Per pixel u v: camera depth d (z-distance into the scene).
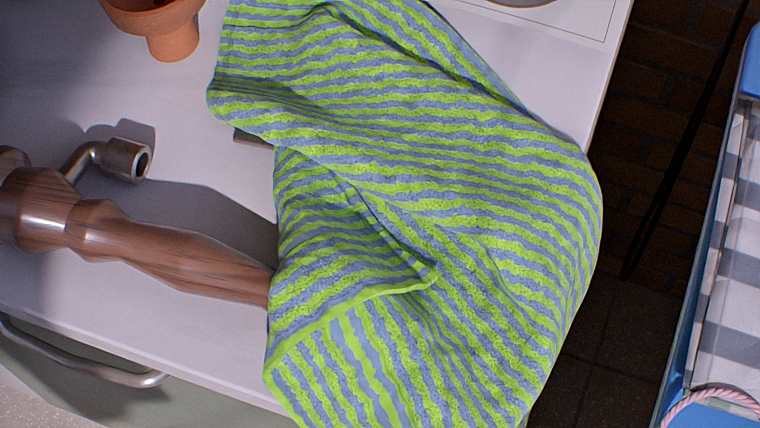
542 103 0.647
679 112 1.080
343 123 0.610
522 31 0.667
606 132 1.168
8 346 0.999
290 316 0.526
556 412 1.457
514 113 0.623
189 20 0.608
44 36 0.675
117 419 1.189
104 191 0.630
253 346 0.593
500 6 0.641
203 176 0.632
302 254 0.541
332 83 0.634
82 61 0.665
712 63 0.973
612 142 1.184
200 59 0.663
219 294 0.567
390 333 0.547
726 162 0.611
